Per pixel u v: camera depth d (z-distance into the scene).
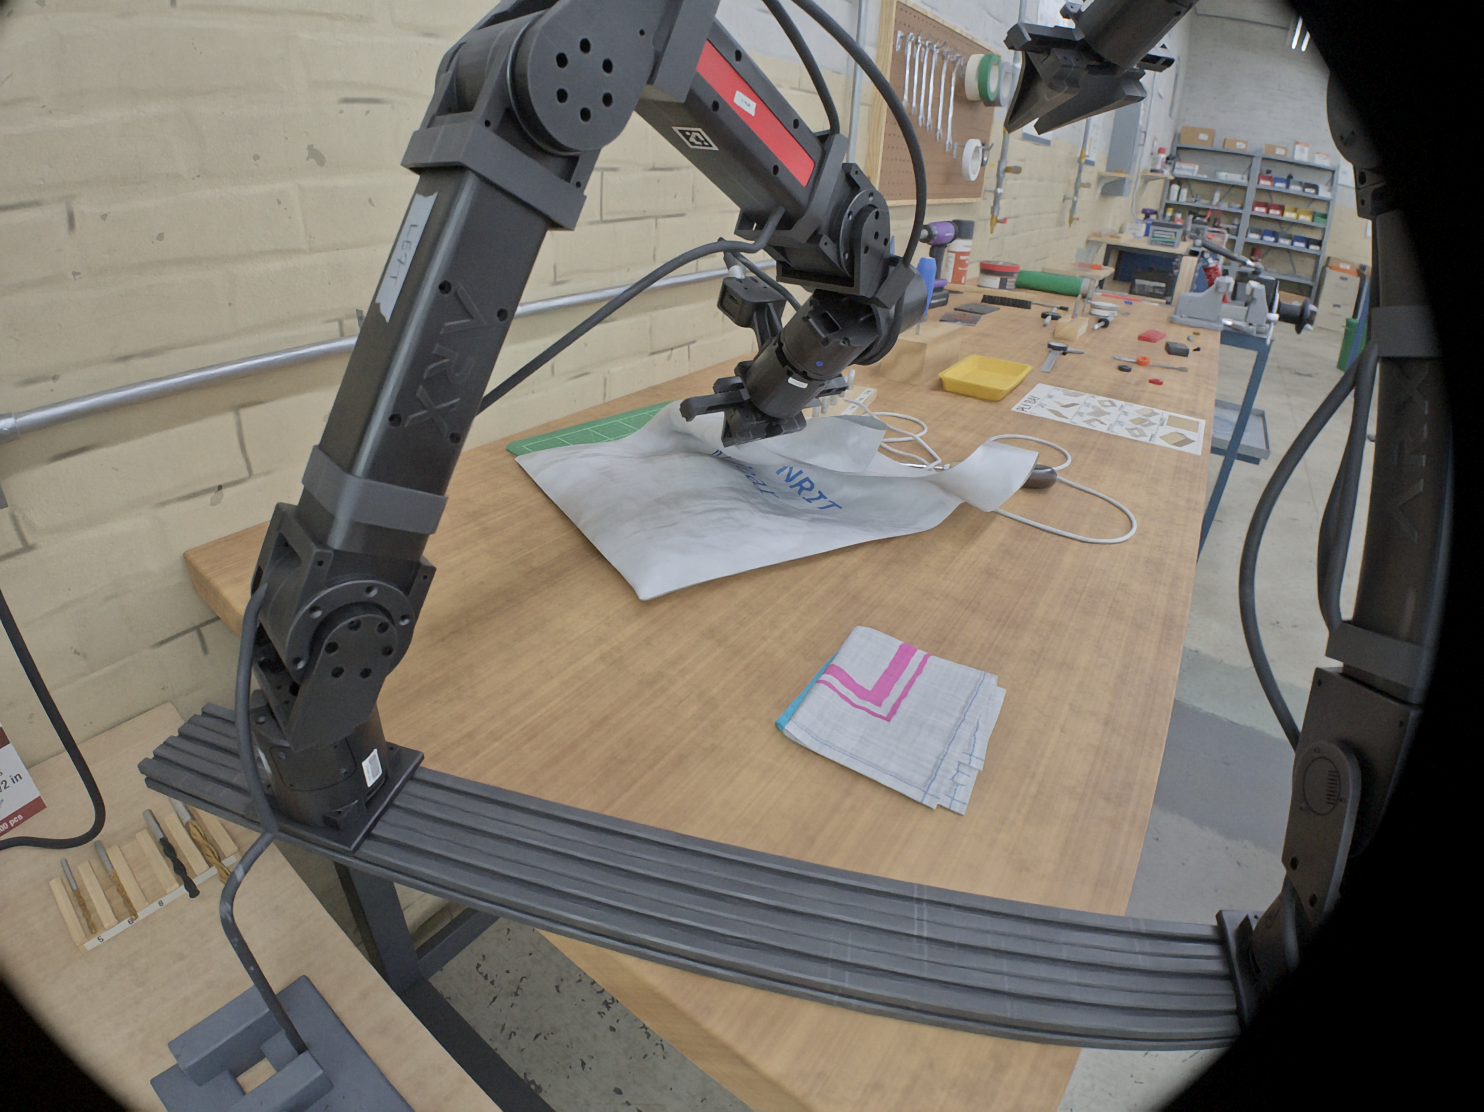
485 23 0.315
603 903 0.314
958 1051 0.263
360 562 0.309
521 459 0.806
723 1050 0.275
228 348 0.617
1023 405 1.040
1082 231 3.720
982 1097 0.245
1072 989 0.265
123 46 0.476
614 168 0.919
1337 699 0.233
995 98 1.741
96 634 0.589
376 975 0.429
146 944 0.430
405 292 0.293
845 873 0.325
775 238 0.447
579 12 0.268
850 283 0.479
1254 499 2.808
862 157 1.446
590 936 0.309
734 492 0.685
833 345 0.496
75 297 0.508
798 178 0.409
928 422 0.965
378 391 0.291
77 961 0.408
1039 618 0.547
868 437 0.644
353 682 0.309
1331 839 0.211
